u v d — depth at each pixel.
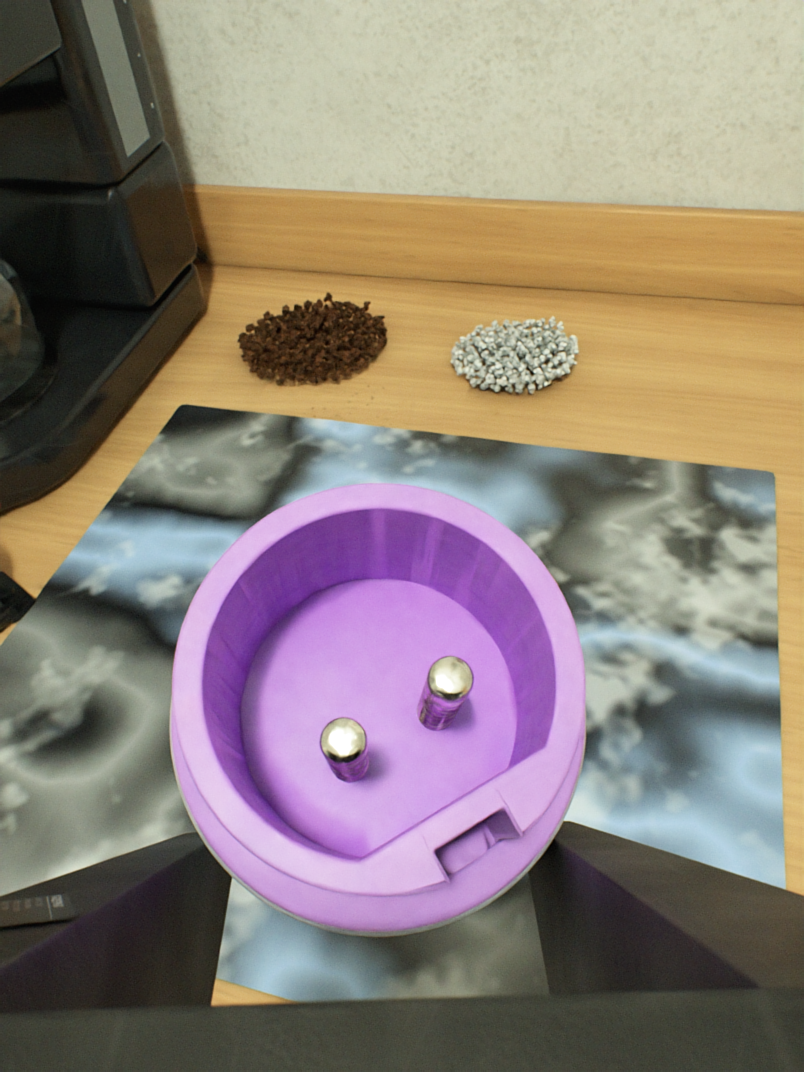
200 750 0.099
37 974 0.070
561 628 0.104
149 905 0.101
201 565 0.476
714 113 0.558
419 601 0.135
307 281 0.689
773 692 0.393
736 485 0.489
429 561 0.124
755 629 0.419
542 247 0.632
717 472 0.498
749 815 0.355
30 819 0.377
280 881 0.117
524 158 0.608
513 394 0.565
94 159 0.523
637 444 0.522
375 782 0.126
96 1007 0.083
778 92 0.542
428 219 0.642
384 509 0.108
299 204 0.662
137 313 0.596
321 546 0.117
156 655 0.434
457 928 0.332
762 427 0.524
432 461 0.522
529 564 0.106
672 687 0.398
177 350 0.633
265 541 0.106
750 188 0.582
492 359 0.570
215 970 0.136
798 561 0.448
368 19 0.577
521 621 0.114
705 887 0.086
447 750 0.128
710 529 0.467
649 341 0.595
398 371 0.593
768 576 0.441
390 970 0.323
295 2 0.582
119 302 0.591
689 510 0.478
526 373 0.566
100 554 0.489
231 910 0.342
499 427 0.543
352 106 0.617
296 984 0.322
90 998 0.082
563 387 0.567
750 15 0.520
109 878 0.102
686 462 0.506
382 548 0.122
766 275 0.603
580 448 0.523
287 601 0.129
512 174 0.618
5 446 0.506
